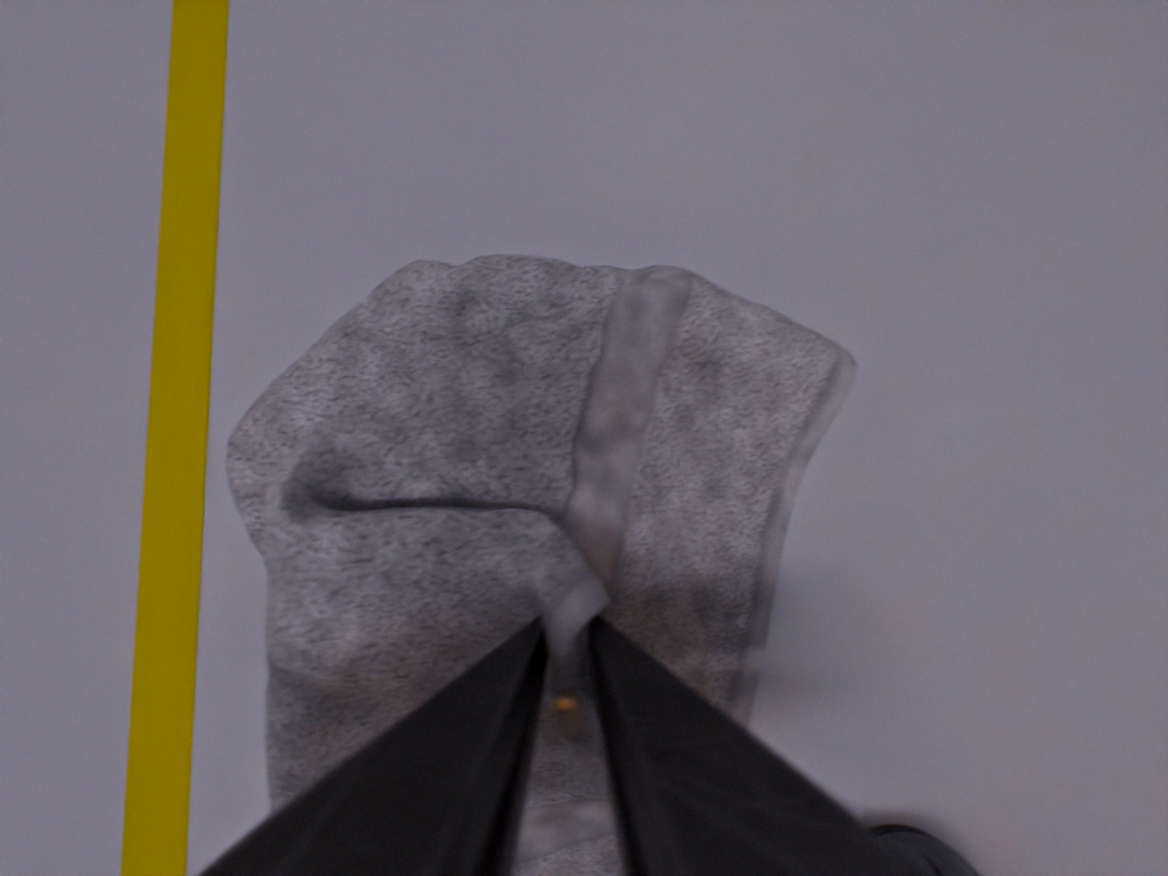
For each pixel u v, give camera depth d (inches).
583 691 4.62
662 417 4.42
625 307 4.05
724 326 4.40
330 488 3.44
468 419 3.66
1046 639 5.26
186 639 5.25
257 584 5.32
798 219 5.66
